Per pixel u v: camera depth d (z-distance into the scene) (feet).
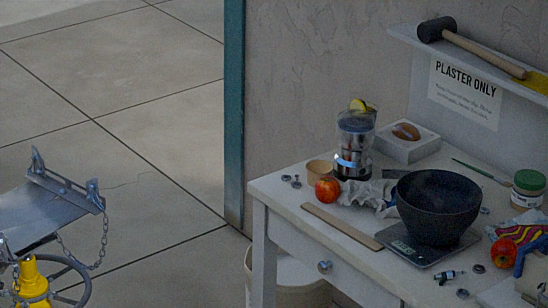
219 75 17.102
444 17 8.659
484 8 8.580
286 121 11.448
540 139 8.329
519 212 8.225
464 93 8.897
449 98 9.069
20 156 14.579
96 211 8.738
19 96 16.310
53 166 14.342
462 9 8.792
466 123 8.986
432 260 7.517
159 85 16.729
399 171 8.726
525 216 8.038
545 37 8.131
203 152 14.765
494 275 7.452
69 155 14.628
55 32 18.696
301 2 10.604
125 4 19.992
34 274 8.933
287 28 10.931
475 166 8.886
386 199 8.361
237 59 11.779
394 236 7.795
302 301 10.411
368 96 10.172
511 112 8.510
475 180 8.672
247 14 11.459
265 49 11.374
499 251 7.420
